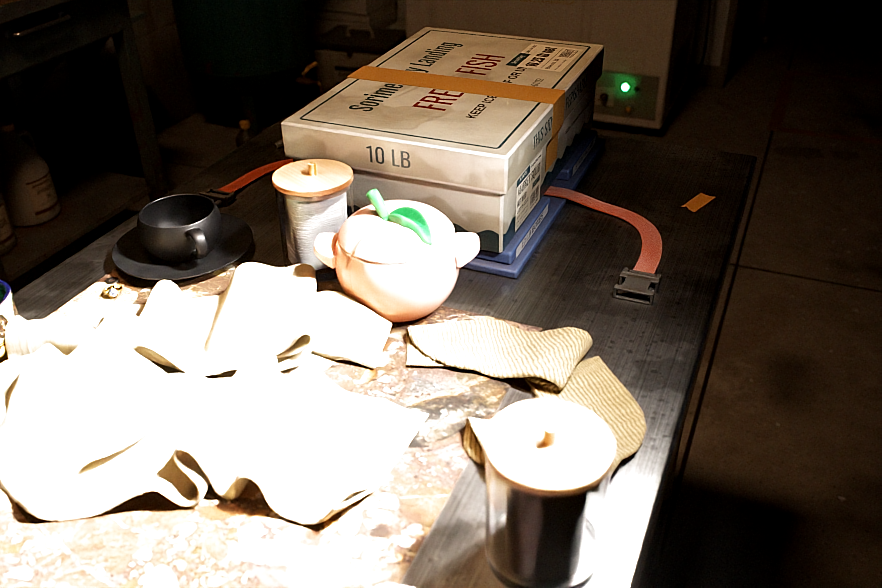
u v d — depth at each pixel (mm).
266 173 1180
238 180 1161
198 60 3282
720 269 952
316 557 626
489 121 947
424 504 667
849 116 3624
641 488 679
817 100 3787
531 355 800
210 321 873
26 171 2433
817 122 3576
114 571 619
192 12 3174
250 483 689
